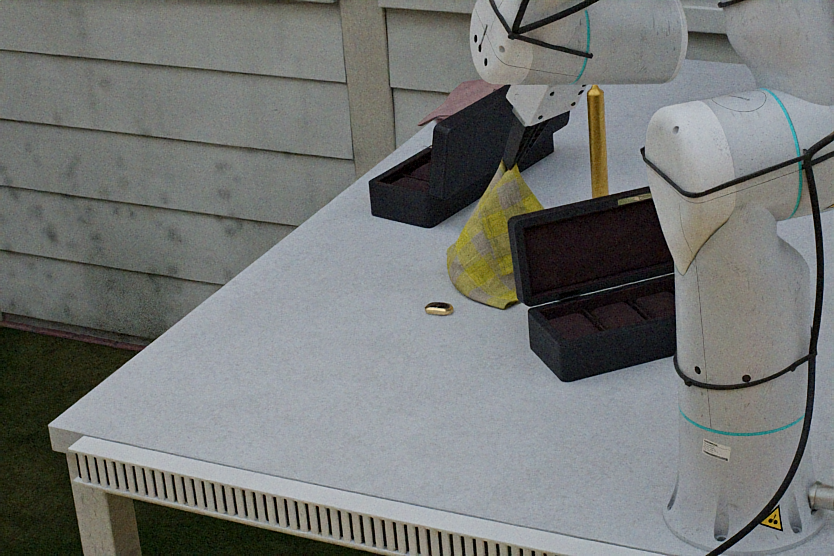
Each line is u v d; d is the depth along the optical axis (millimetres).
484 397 2159
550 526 1909
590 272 2277
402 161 2688
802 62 1746
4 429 3812
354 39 3587
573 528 1902
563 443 2054
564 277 2267
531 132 2322
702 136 1714
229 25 3706
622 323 2210
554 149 2811
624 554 1858
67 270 4118
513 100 2277
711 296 1768
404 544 1957
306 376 2236
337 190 3728
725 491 1832
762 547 1830
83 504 2208
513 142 2339
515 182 2372
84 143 3972
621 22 2020
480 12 2028
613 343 2178
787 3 1741
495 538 1902
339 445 2086
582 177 2709
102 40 3852
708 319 1778
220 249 3906
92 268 4084
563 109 2288
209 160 3842
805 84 1748
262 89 3726
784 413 1806
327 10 3599
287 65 3674
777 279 1758
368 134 3646
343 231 2603
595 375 2184
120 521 2217
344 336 2321
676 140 1721
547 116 2276
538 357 2235
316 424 2132
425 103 3574
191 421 2158
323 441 2097
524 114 2268
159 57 3802
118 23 3822
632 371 2187
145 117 3871
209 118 3802
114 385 2249
